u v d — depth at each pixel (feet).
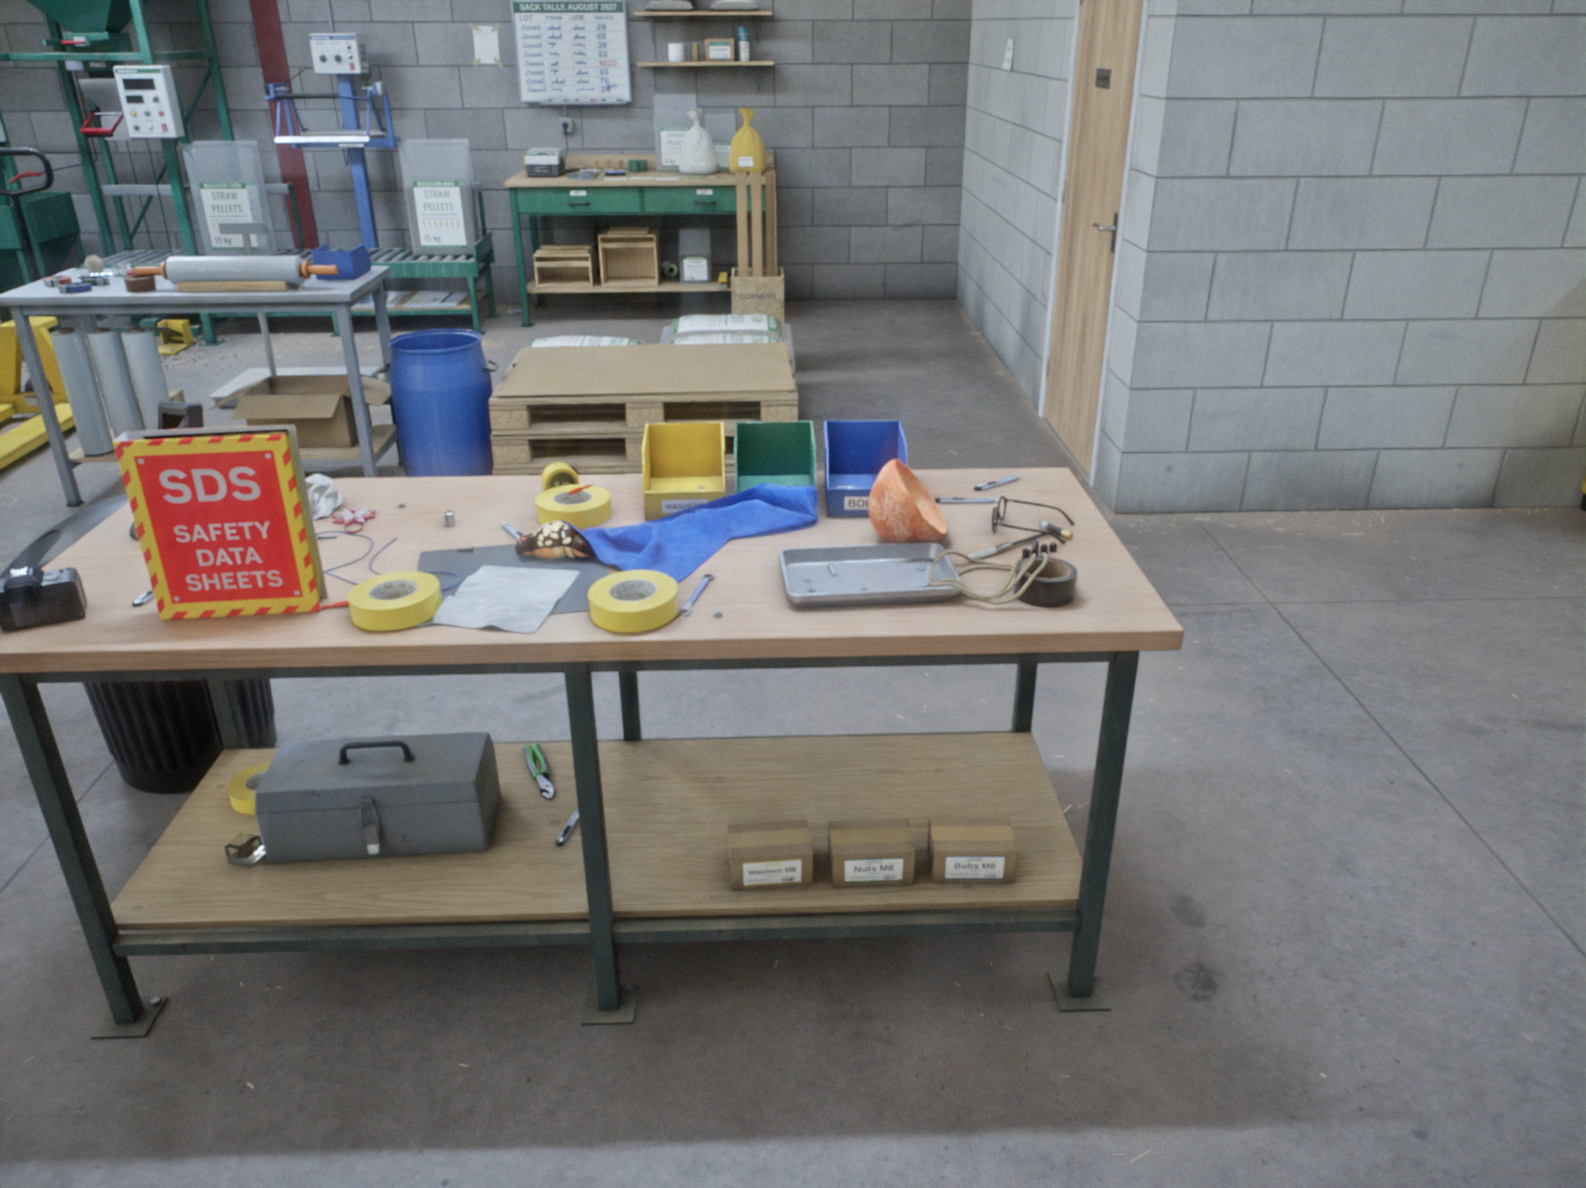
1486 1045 7.295
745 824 7.734
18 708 6.441
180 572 6.319
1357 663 11.634
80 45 21.692
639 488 8.220
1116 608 6.513
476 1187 6.430
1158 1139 6.690
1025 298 19.974
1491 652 11.827
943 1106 6.899
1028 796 8.446
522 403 14.992
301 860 7.806
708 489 8.160
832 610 6.503
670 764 8.827
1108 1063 7.180
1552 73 13.031
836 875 7.521
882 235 26.286
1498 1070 7.121
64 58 21.879
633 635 6.246
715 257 26.373
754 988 7.748
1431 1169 6.509
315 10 23.965
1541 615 12.557
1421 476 15.087
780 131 25.267
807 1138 6.705
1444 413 14.725
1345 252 13.812
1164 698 11.047
